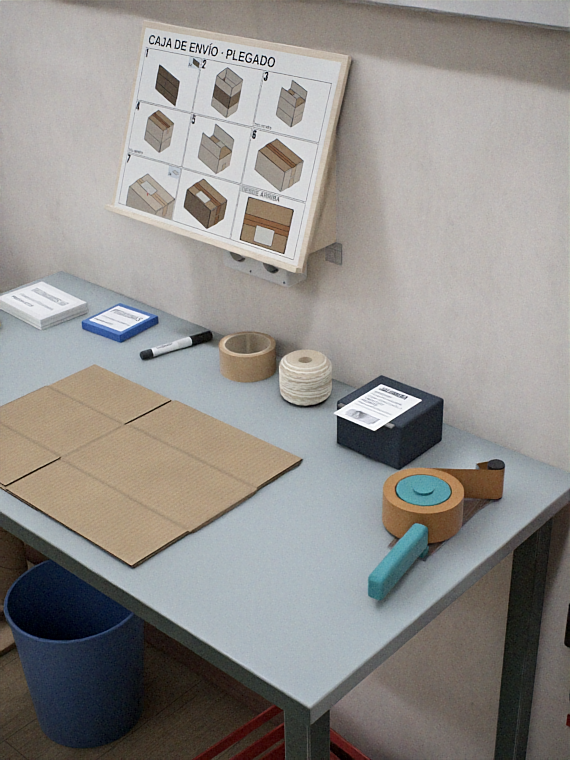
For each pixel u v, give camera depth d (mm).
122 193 1918
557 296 1531
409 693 2075
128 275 2182
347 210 1733
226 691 2495
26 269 2426
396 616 1359
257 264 1849
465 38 1478
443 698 2014
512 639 1742
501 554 1485
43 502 1575
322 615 1364
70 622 2495
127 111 2000
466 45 1481
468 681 1951
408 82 1566
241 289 1971
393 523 1485
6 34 2159
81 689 2267
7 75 2207
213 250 1983
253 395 1846
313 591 1404
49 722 2349
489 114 1497
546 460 1651
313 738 1309
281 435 1733
